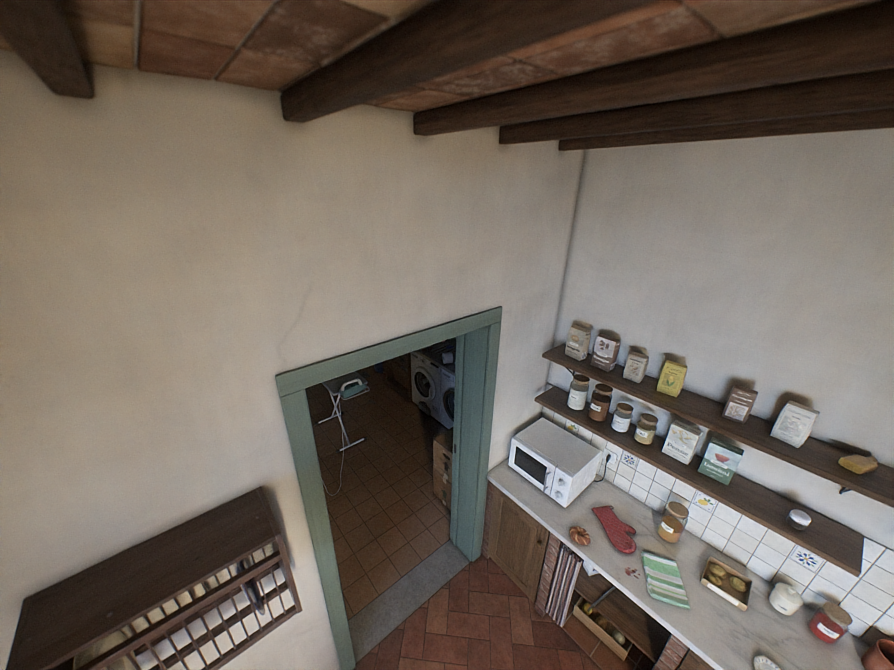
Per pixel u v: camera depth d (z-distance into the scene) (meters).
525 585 2.420
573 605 2.365
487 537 2.665
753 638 1.539
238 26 0.551
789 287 1.429
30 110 0.696
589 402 2.316
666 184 1.666
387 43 0.554
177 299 0.955
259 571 1.135
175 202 0.885
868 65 0.495
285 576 1.315
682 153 1.587
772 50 0.539
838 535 1.438
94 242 0.815
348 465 3.654
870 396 1.334
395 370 4.960
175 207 0.888
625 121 1.113
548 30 0.390
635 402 2.068
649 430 1.890
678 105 1.000
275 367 1.196
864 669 1.443
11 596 0.936
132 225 0.848
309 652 1.823
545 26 0.380
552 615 2.310
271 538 1.118
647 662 2.086
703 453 1.849
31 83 0.686
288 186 1.038
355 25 0.542
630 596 1.713
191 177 0.889
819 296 1.370
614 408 2.185
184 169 0.875
